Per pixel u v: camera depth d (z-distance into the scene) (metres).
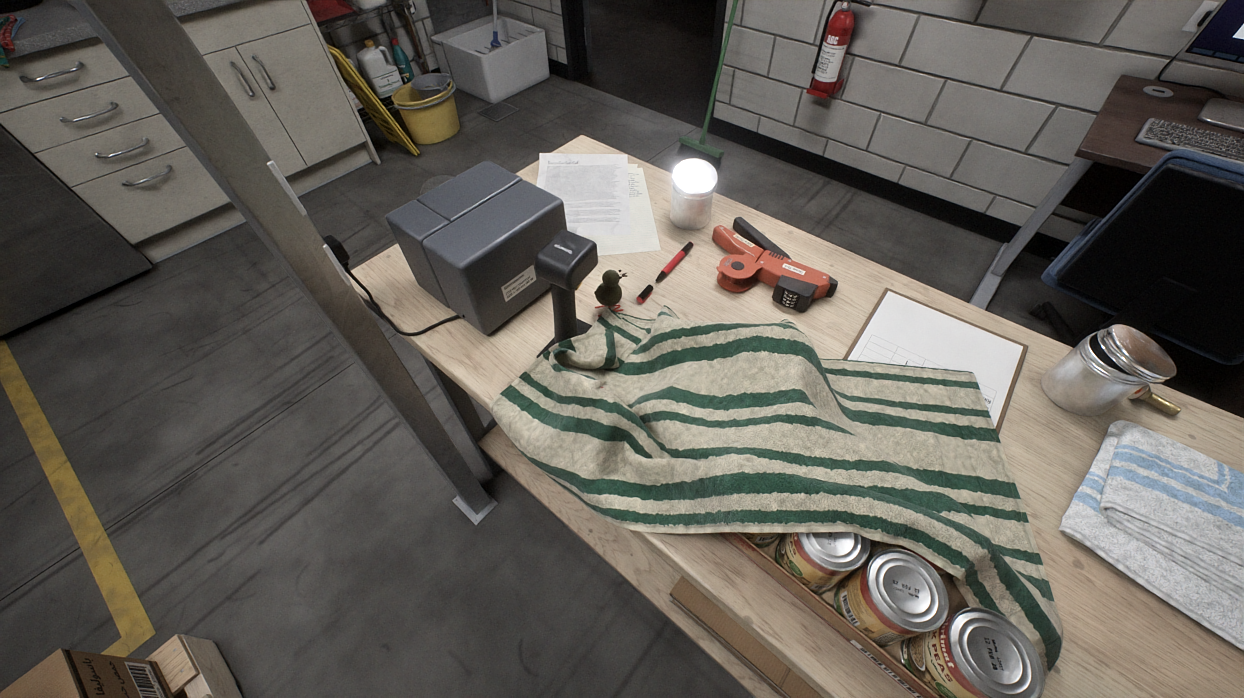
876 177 2.504
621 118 3.130
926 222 2.413
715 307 0.879
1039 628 0.510
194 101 0.556
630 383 0.776
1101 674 0.535
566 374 0.692
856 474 0.556
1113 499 0.621
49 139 1.880
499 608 1.386
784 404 0.617
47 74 1.802
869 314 0.857
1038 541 0.619
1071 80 1.837
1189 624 0.563
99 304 2.181
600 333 0.777
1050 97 1.901
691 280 0.923
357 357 0.904
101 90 1.915
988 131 2.087
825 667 0.540
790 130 2.654
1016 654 0.454
